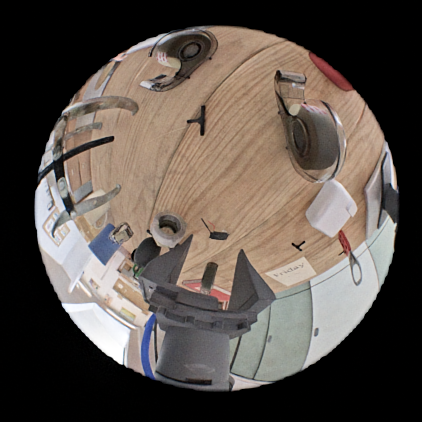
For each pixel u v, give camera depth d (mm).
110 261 2957
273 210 146
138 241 314
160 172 154
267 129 95
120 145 139
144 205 204
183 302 55
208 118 102
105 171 184
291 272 219
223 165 130
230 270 260
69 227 894
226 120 100
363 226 97
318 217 101
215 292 355
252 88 70
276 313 1088
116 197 222
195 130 112
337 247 147
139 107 97
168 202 182
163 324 54
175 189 164
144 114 104
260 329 1034
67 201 60
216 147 120
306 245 165
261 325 1096
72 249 980
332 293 580
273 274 235
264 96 73
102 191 218
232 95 81
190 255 260
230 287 335
